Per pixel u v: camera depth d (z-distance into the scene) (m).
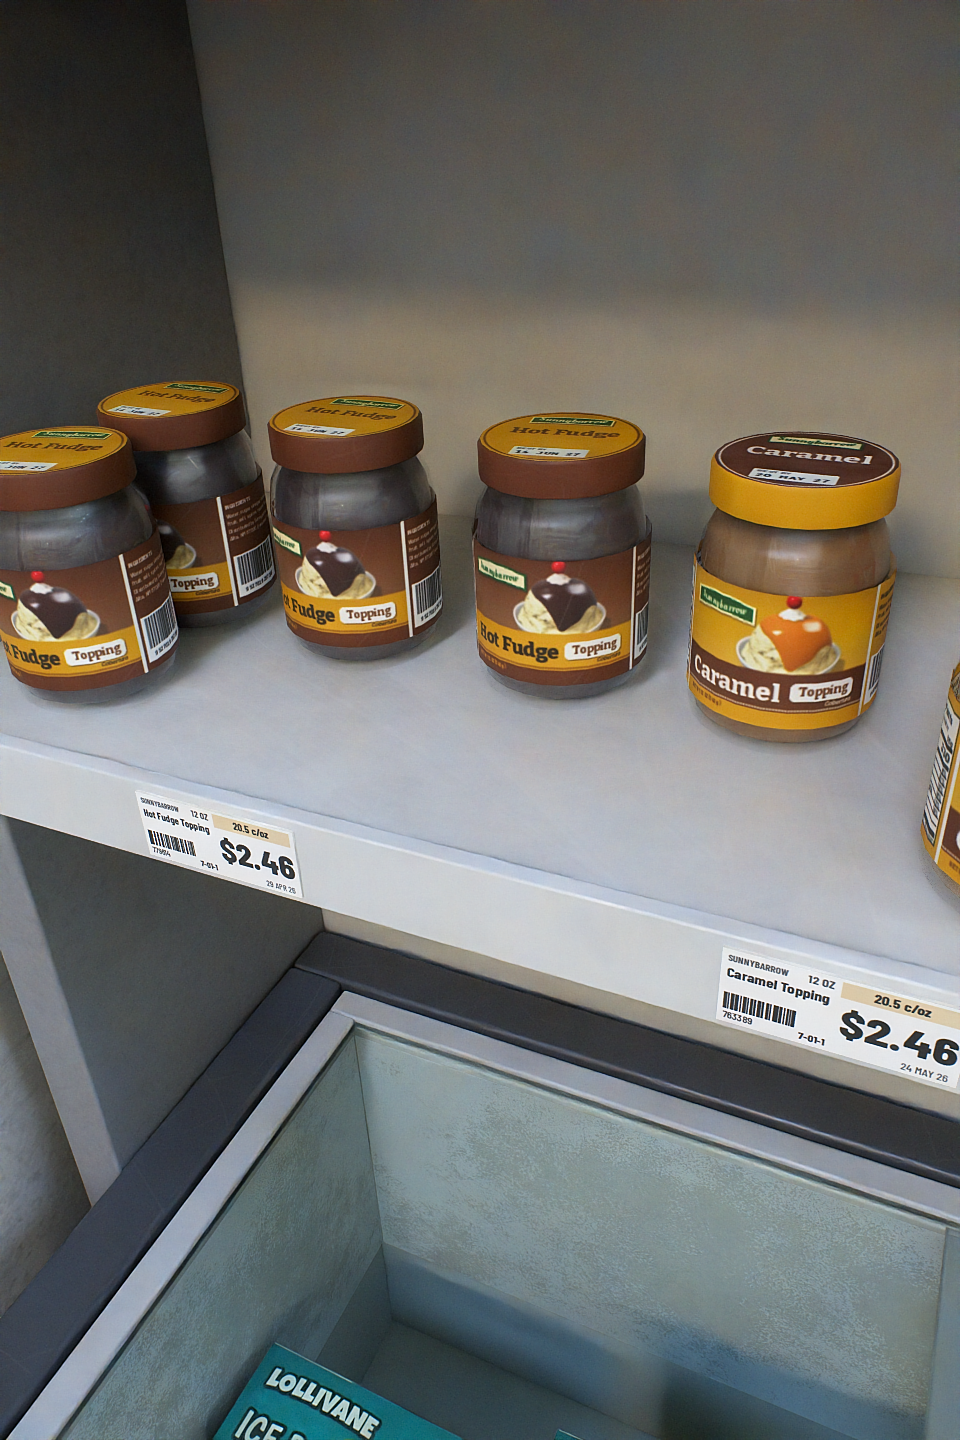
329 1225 0.856
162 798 0.410
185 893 0.707
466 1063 0.777
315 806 0.401
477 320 0.584
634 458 0.409
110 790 0.424
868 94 0.462
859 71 0.460
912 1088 0.714
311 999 0.812
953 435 0.513
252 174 0.598
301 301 0.623
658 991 0.352
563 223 0.541
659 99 0.496
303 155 0.580
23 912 0.590
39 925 0.592
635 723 0.441
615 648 0.437
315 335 0.630
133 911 0.662
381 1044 0.824
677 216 0.517
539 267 0.556
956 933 0.331
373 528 0.450
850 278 0.499
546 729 0.440
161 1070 0.719
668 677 0.471
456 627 0.521
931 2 0.439
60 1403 0.580
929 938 0.329
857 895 0.347
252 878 0.411
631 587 0.429
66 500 0.419
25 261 0.504
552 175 0.532
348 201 0.582
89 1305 0.619
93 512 0.436
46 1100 0.742
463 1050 0.772
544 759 0.421
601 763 0.417
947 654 0.478
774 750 0.412
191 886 0.711
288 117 0.574
